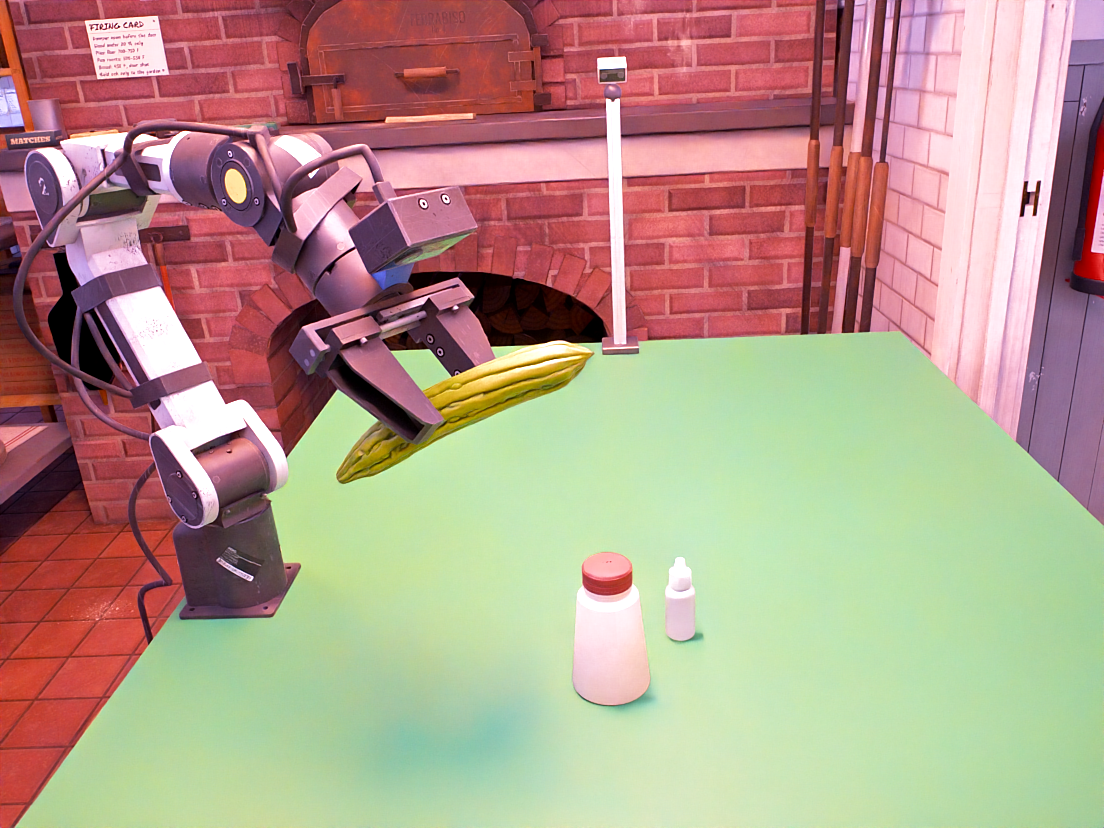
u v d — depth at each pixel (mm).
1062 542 882
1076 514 930
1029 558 859
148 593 2368
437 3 2395
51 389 2969
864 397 1257
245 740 684
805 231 2294
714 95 2517
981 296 1766
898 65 2065
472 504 1022
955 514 944
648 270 2458
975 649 738
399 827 599
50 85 2504
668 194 2382
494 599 843
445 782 634
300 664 767
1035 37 1580
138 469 2678
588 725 681
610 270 2458
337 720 700
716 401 1272
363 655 774
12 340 2908
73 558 2559
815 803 599
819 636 766
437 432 612
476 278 3466
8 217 2582
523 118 2325
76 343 808
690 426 1195
